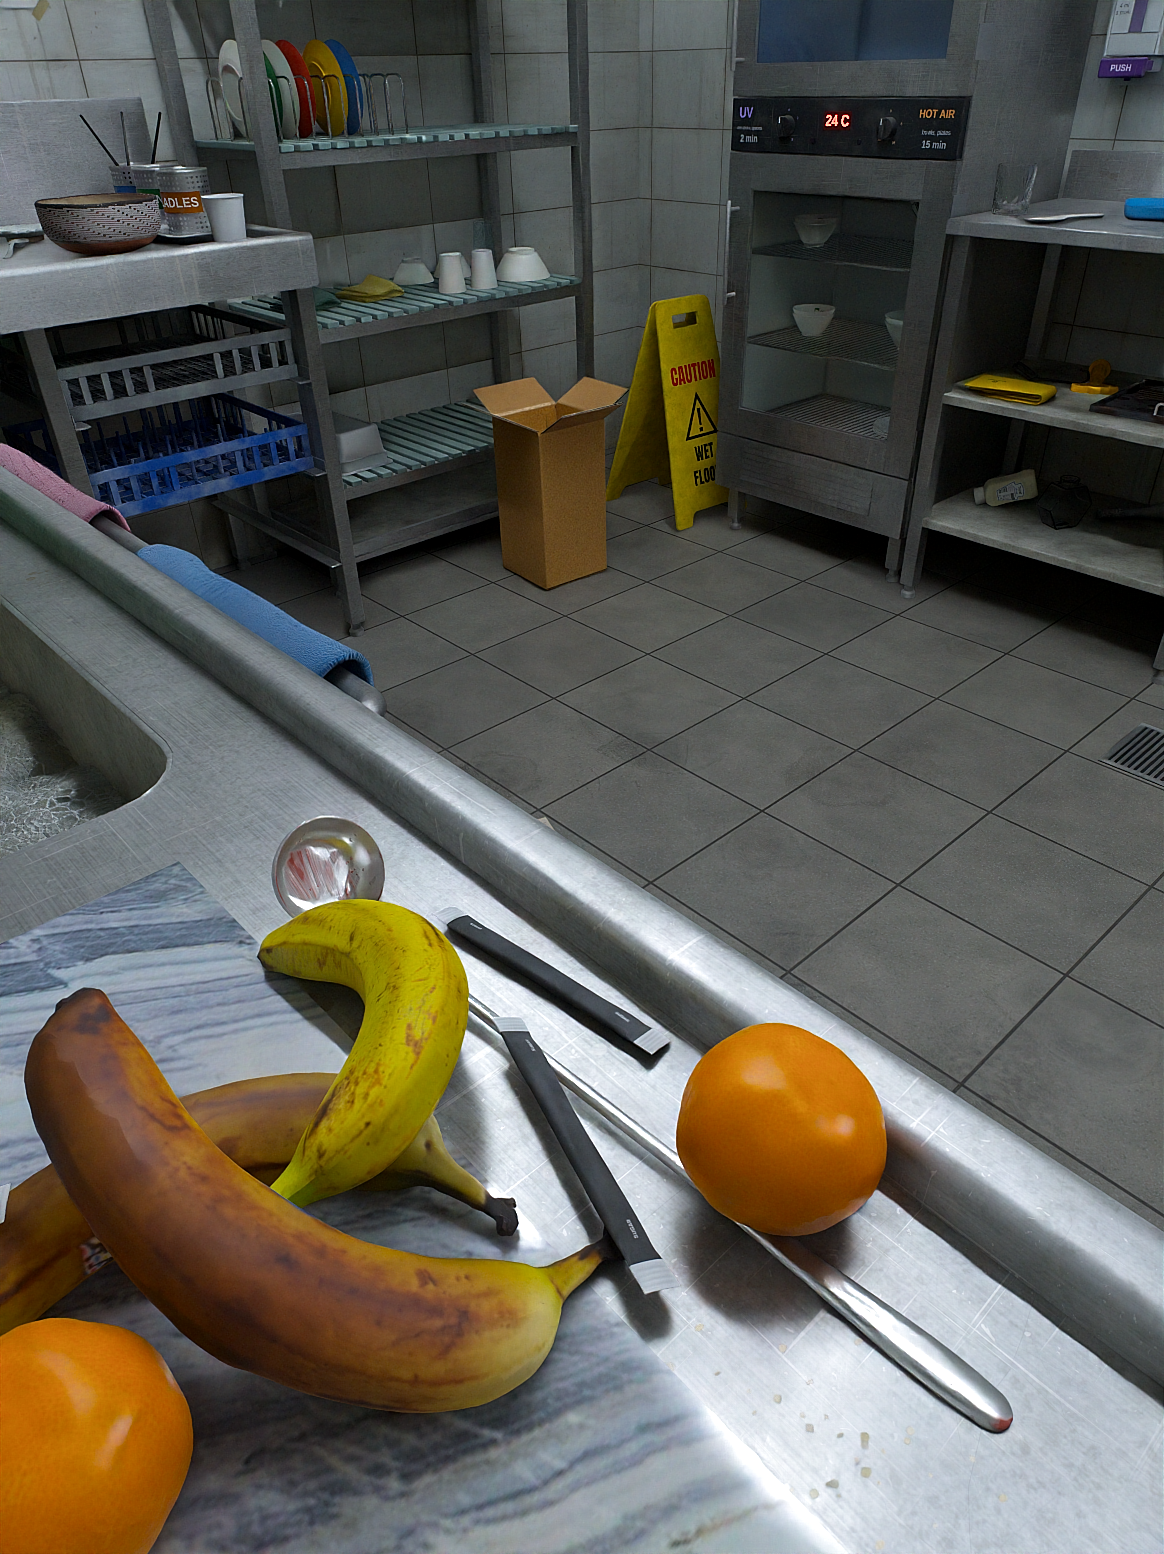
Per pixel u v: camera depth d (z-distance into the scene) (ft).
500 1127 1.116
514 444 8.746
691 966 1.208
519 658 8.172
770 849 6.125
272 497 9.884
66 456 6.477
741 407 9.490
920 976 5.253
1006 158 7.616
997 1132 1.015
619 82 10.629
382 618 8.821
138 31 7.668
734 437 9.673
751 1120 0.913
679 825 6.337
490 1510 0.816
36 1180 0.952
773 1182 0.901
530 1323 0.871
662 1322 0.939
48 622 2.178
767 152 8.348
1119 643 8.170
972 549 9.790
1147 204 7.377
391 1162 0.940
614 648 8.279
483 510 9.851
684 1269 0.980
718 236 10.828
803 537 10.124
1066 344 8.731
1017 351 8.869
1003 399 7.739
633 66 10.665
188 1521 0.814
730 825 6.326
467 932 1.337
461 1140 1.103
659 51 10.464
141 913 1.407
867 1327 0.921
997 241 7.977
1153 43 7.174
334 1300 0.811
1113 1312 0.893
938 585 9.139
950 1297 0.953
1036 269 8.536
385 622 8.756
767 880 5.894
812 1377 0.897
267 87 7.062
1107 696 7.501
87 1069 0.866
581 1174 1.011
